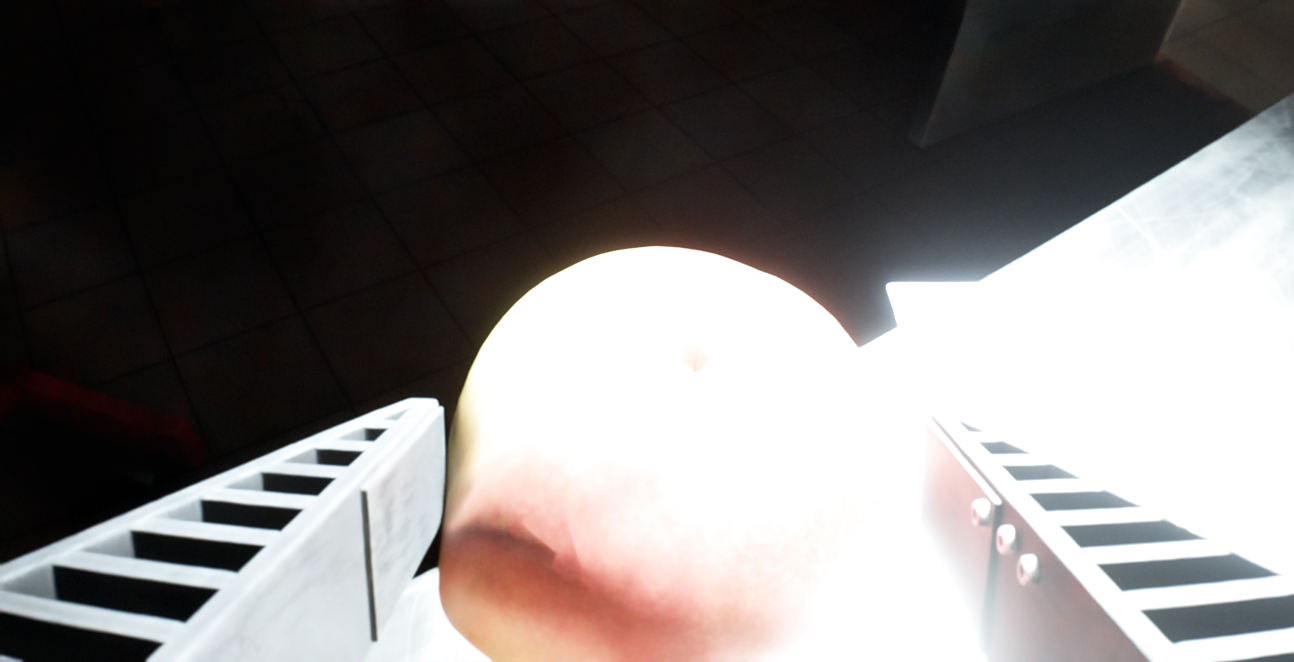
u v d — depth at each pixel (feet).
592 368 0.477
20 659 0.240
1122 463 0.940
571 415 0.458
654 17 7.377
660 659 0.416
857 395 0.485
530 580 0.426
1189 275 1.196
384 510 0.399
